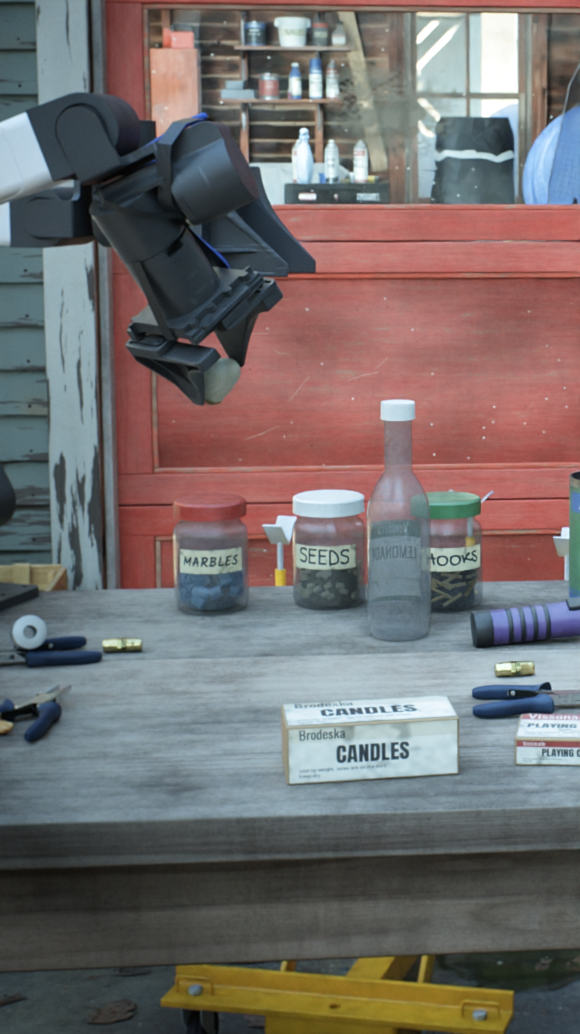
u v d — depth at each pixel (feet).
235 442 13.113
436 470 13.248
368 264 13.024
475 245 13.085
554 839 4.672
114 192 4.971
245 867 4.796
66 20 12.187
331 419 13.164
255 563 13.227
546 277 13.181
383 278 13.086
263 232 6.141
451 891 4.860
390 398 13.189
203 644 6.143
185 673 5.807
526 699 5.378
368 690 5.633
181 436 13.069
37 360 12.493
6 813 4.590
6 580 12.344
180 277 5.044
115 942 4.784
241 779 4.841
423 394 13.210
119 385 12.946
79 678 5.749
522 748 4.948
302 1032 8.794
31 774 4.874
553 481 13.339
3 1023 9.400
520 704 5.363
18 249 12.414
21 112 12.309
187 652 6.046
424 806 4.648
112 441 12.756
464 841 4.649
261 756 5.023
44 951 4.768
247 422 13.105
